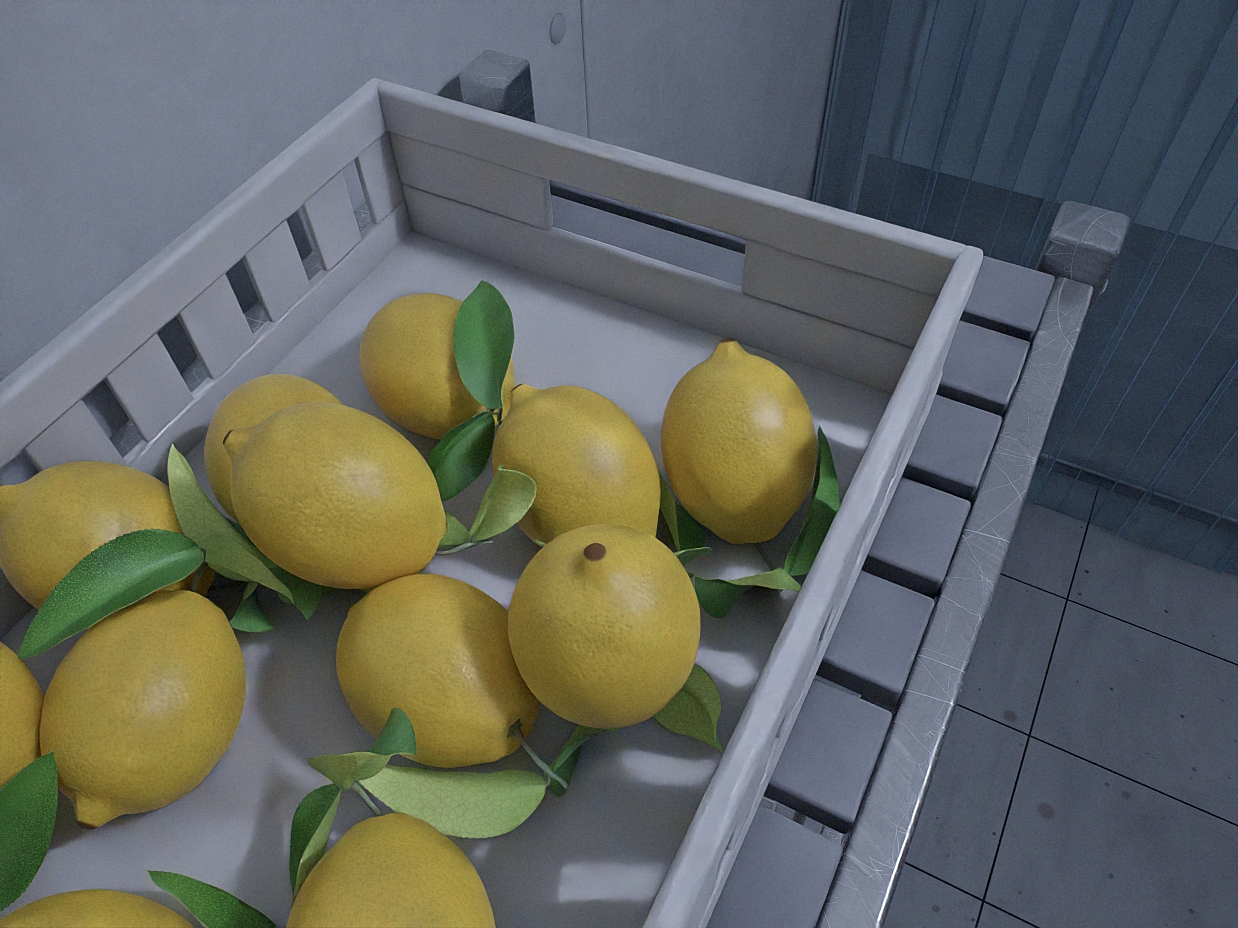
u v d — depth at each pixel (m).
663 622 0.274
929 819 1.582
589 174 0.423
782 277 0.416
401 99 0.445
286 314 0.452
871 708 0.358
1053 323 0.482
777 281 0.419
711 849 0.233
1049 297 0.496
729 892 0.320
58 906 0.252
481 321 0.392
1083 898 1.501
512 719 0.304
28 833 0.295
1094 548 1.892
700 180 0.397
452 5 0.609
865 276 0.395
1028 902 1.500
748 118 1.223
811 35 1.341
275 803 0.329
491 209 0.474
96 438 0.380
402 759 0.337
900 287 0.390
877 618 0.381
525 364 0.454
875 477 0.300
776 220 0.392
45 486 0.329
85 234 0.434
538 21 0.705
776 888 0.321
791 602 0.371
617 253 0.456
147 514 0.339
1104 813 1.579
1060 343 0.474
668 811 0.323
